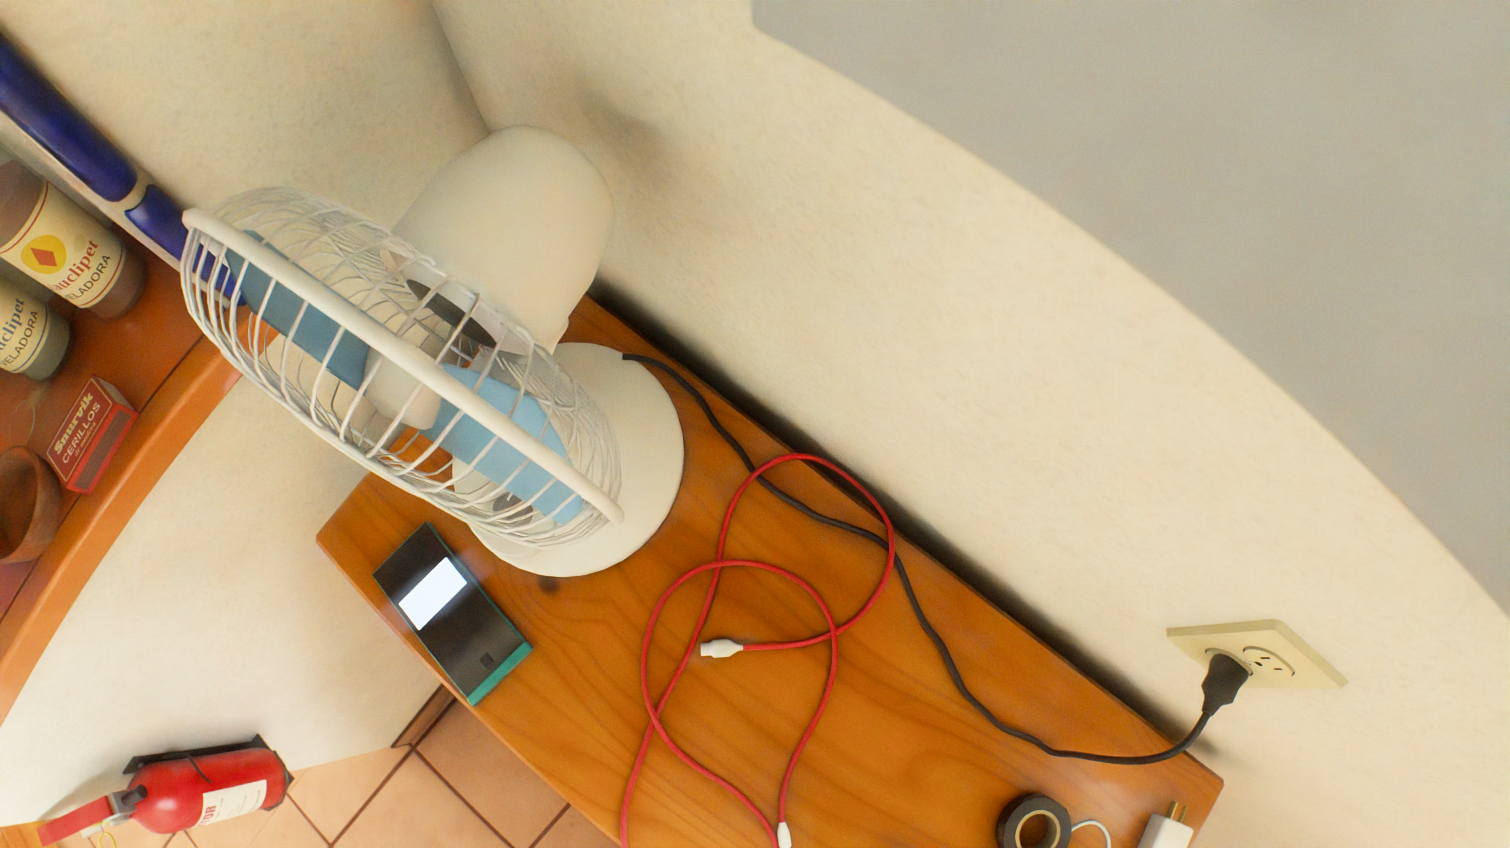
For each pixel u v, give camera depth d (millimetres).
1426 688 238
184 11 253
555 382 257
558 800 1269
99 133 245
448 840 1226
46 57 200
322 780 1244
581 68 344
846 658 534
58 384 373
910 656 535
